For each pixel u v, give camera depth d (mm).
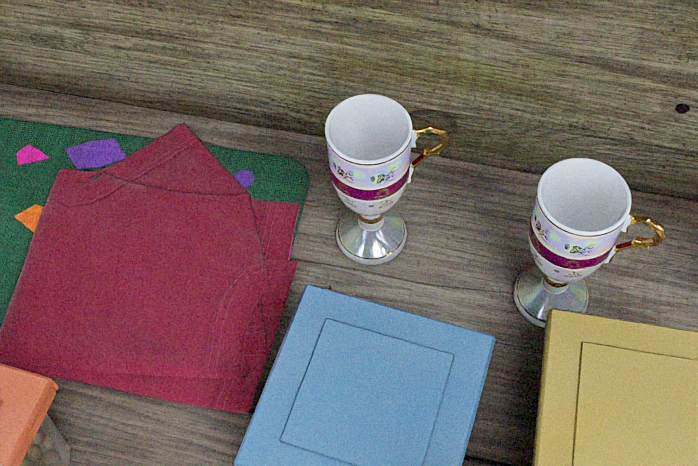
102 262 580
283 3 582
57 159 635
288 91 665
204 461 520
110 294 567
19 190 622
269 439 457
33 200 617
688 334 480
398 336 485
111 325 556
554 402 462
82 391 545
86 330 554
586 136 630
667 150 623
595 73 569
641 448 447
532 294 557
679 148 609
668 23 525
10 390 451
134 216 600
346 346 481
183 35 629
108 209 604
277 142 639
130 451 524
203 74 672
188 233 591
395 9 565
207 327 553
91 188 615
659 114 584
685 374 467
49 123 655
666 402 459
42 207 614
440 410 462
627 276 574
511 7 542
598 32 542
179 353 543
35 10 644
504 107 612
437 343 482
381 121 528
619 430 452
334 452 451
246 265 575
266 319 559
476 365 474
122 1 616
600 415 456
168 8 611
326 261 587
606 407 459
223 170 623
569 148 644
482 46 572
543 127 633
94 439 529
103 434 530
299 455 452
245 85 671
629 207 466
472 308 566
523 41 561
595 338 480
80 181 618
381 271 582
